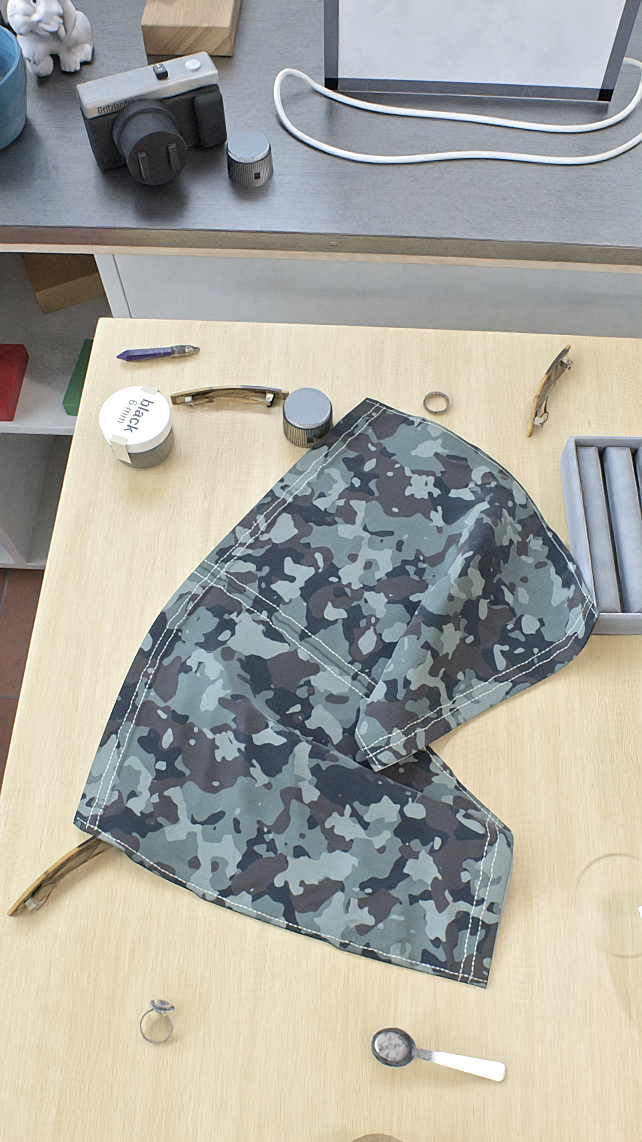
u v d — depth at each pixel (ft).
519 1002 1.611
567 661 1.874
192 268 2.539
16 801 1.772
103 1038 1.587
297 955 1.649
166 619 1.933
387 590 1.962
